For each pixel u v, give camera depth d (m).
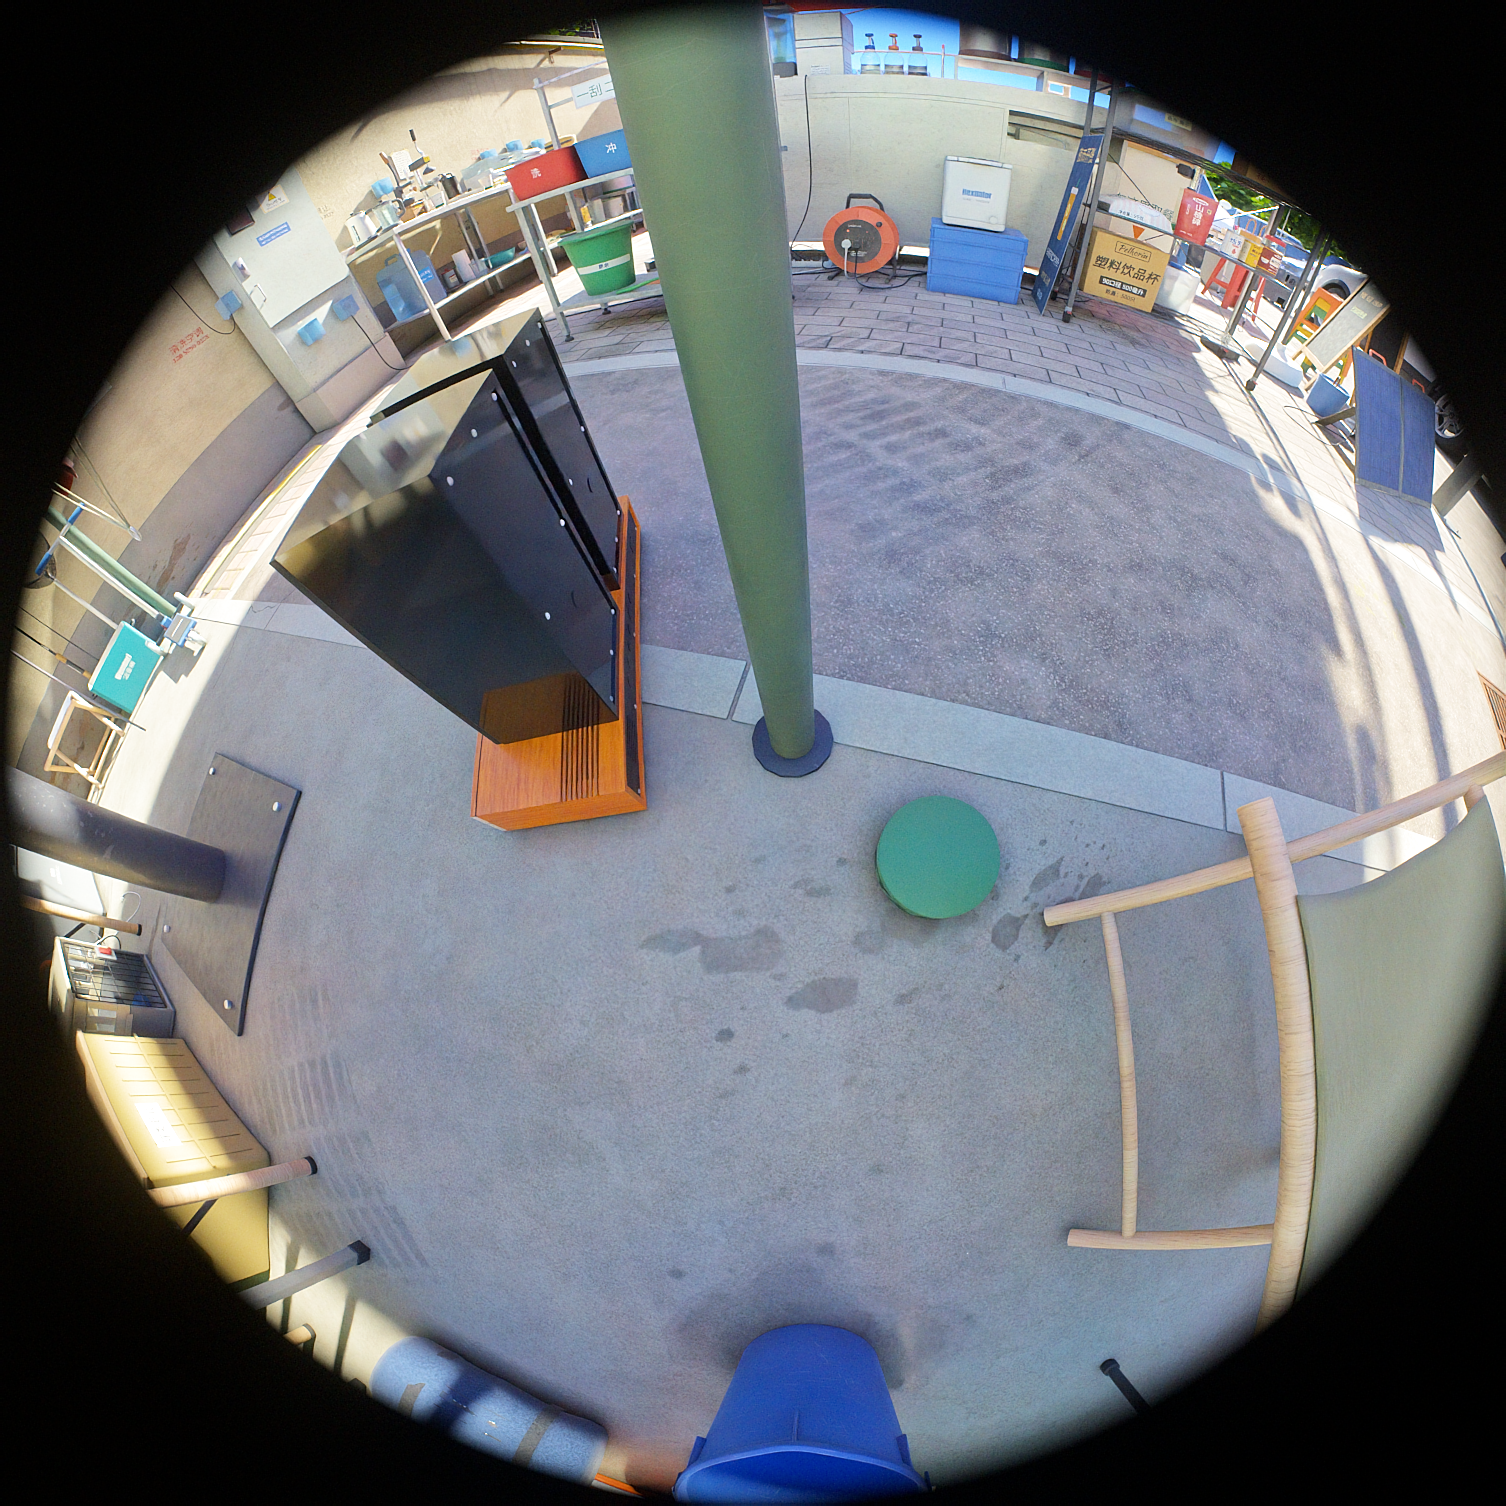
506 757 0.577
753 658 0.436
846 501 0.832
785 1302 0.360
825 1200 0.419
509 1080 0.499
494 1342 0.314
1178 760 0.578
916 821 0.544
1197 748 0.584
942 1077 0.468
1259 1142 0.340
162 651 1.050
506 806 0.550
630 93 0.066
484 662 0.427
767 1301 0.362
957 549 0.764
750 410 0.203
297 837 0.670
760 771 0.638
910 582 0.741
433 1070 0.504
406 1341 0.256
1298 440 0.949
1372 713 0.554
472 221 1.747
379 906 0.606
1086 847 0.553
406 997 0.547
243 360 1.071
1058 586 0.718
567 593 0.473
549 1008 0.536
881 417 0.951
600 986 0.545
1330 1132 0.113
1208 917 0.490
